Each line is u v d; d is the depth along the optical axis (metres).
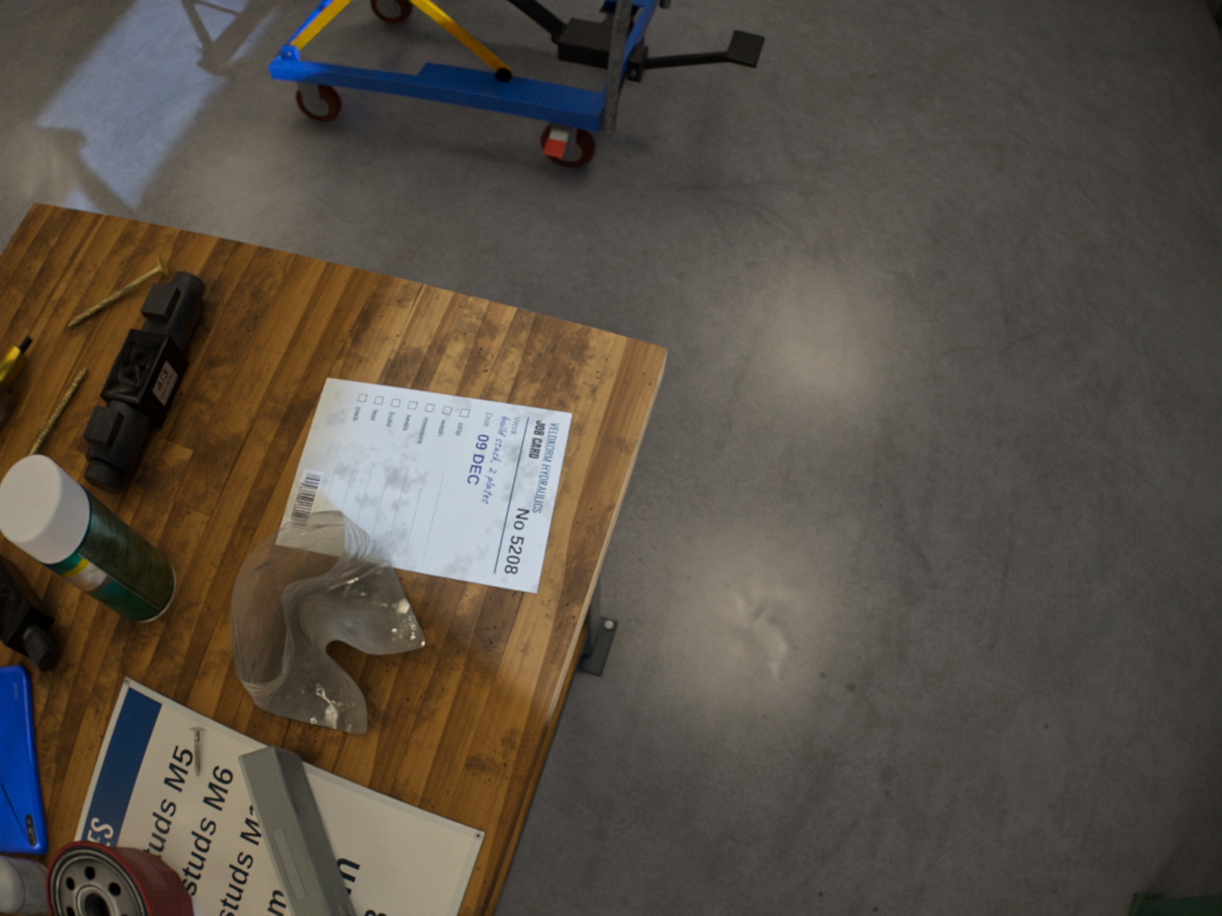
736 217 1.864
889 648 1.481
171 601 0.632
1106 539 1.556
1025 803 1.355
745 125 1.984
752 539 1.566
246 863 0.552
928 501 1.593
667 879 1.327
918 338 1.740
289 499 0.669
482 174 1.917
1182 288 1.822
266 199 1.903
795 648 1.484
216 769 0.580
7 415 0.698
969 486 1.605
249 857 0.554
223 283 0.757
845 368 1.709
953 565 1.541
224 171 1.947
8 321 0.749
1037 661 1.462
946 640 1.484
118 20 2.290
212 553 0.651
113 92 2.118
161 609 0.622
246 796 0.573
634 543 1.564
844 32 2.151
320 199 1.897
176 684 0.607
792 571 1.541
